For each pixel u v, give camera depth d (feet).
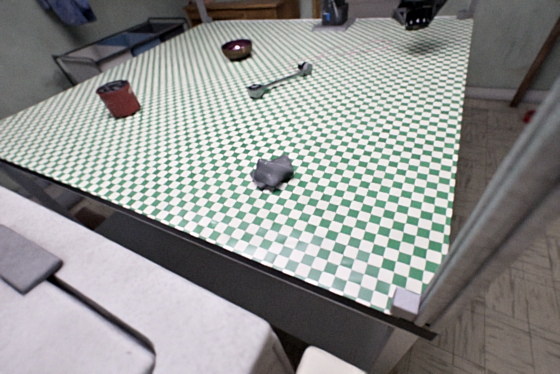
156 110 2.797
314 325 2.883
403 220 1.451
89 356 0.794
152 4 7.556
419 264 1.267
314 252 1.387
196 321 0.836
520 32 5.715
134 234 4.128
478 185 4.871
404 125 2.050
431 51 2.931
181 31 6.411
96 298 0.937
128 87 2.668
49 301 0.939
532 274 3.684
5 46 5.302
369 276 1.259
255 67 3.271
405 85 2.482
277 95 2.670
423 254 1.300
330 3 3.709
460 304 0.851
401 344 1.389
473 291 0.777
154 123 2.601
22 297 0.966
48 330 0.867
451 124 1.984
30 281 0.978
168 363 0.763
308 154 1.953
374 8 9.600
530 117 5.798
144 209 1.776
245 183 1.824
